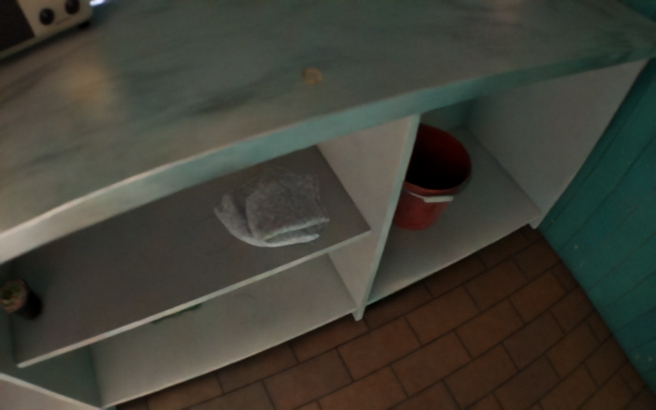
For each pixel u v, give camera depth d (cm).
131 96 42.0
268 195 79.6
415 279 119.5
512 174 145.4
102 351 101.4
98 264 74.9
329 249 80.3
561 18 62.5
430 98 45.3
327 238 80.6
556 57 51.7
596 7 71.0
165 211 83.4
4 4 42.8
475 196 139.6
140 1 59.5
